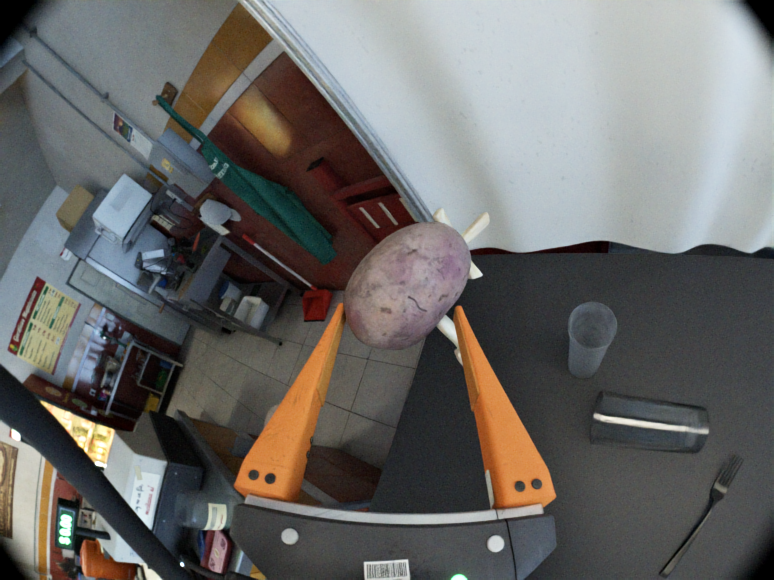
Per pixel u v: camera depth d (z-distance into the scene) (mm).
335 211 1212
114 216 1136
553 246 463
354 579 56
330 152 893
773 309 176
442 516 80
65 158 1315
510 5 166
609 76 191
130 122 845
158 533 399
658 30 113
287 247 1701
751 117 110
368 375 1580
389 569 59
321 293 2066
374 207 999
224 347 2762
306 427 112
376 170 919
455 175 411
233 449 703
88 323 2346
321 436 1530
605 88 205
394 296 162
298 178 1066
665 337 289
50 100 690
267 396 1970
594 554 208
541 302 434
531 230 442
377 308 164
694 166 198
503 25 188
